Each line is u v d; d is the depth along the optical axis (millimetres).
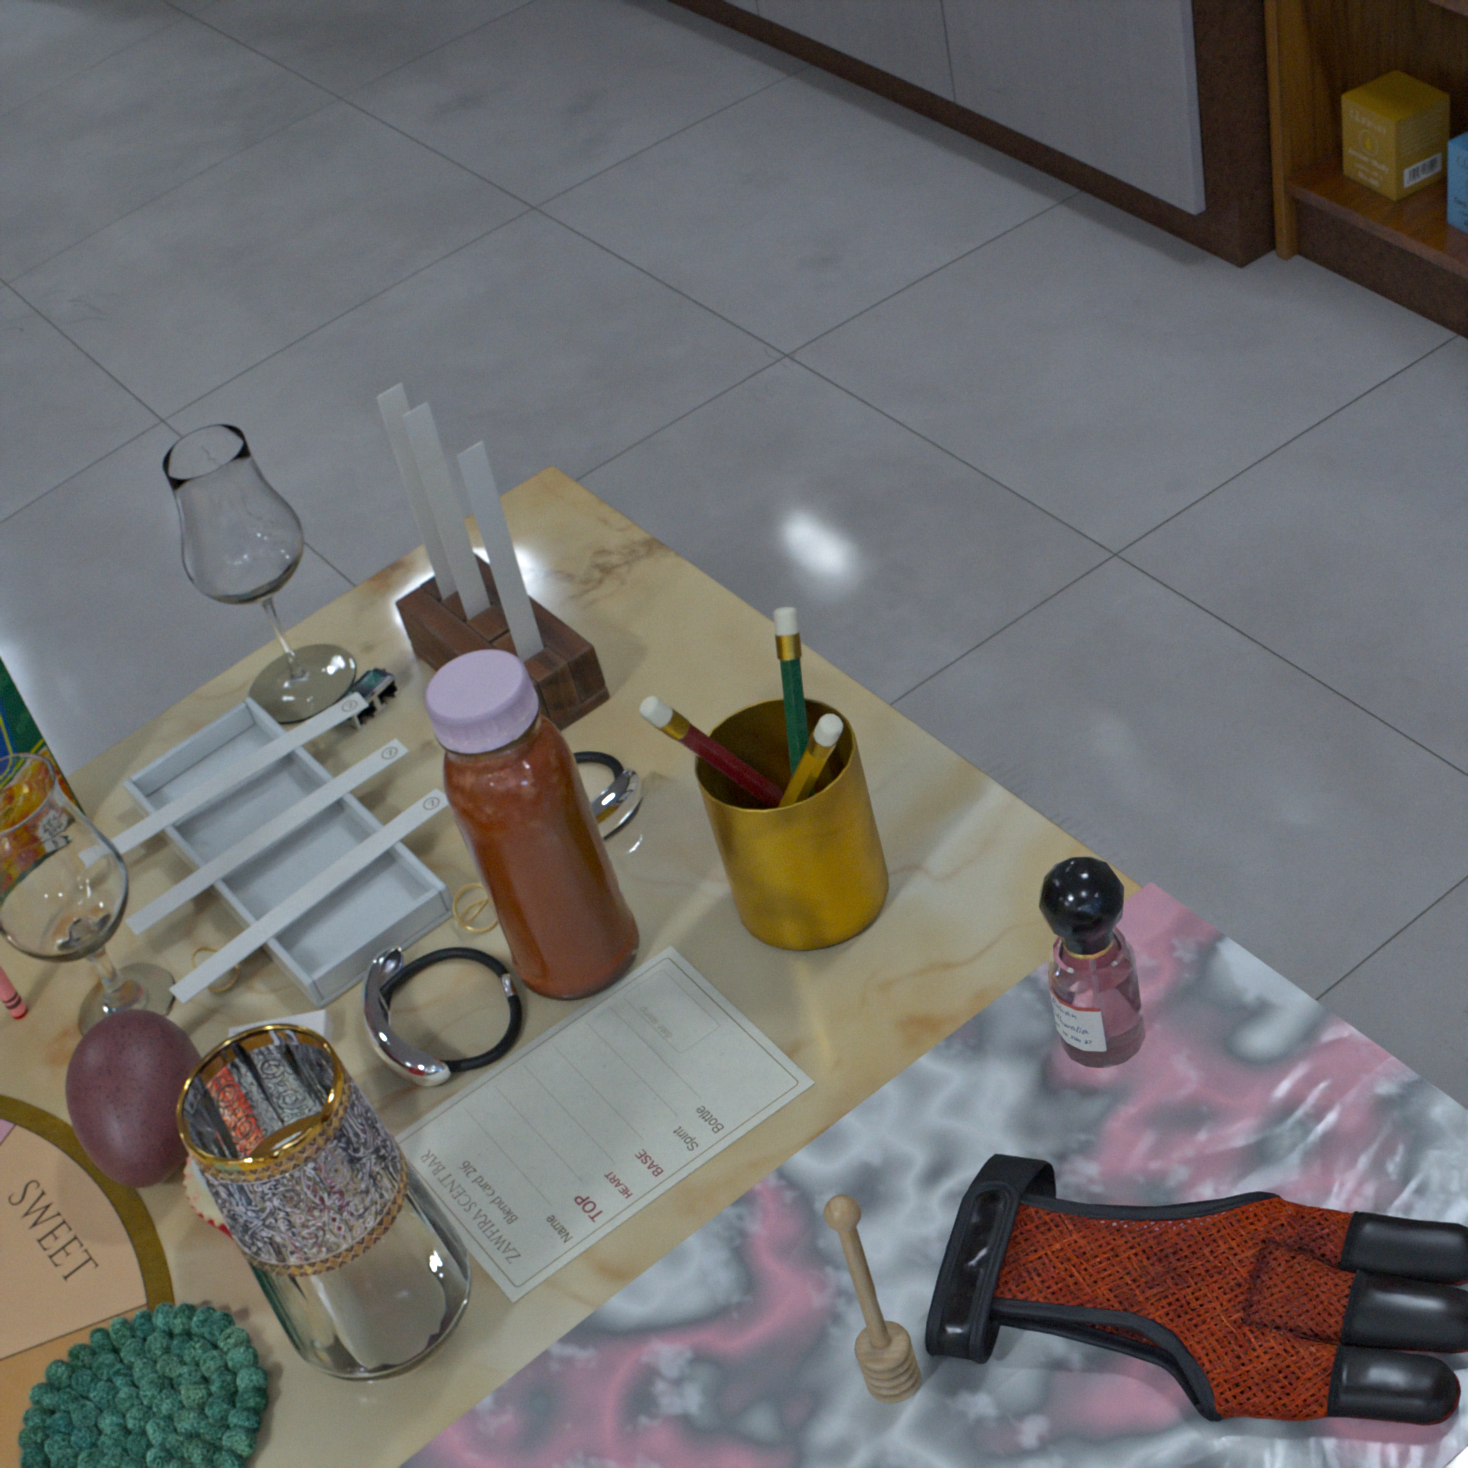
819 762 903
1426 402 2691
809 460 2667
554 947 939
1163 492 2604
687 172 3087
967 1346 841
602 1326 872
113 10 3626
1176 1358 839
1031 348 2784
